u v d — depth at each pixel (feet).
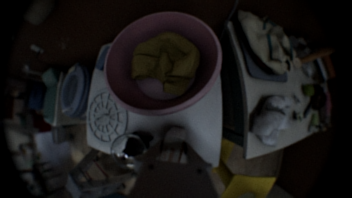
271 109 0.665
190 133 1.019
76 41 1.263
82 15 0.799
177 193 0.190
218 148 0.946
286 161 2.150
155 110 0.673
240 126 1.094
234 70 1.234
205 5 0.927
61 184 3.899
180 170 0.294
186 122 1.045
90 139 1.166
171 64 0.986
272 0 0.492
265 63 0.701
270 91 0.849
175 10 1.050
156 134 1.063
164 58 0.959
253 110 0.854
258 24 0.730
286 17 0.591
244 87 0.925
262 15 0.799
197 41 0.950
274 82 0.854
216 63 0.688
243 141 0.943
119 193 3.421
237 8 0.853
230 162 3.166
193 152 0.512
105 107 1.184
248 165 2.985
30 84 1.604
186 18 0.829
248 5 0.743
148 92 1.151
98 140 1.119
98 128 1.175
